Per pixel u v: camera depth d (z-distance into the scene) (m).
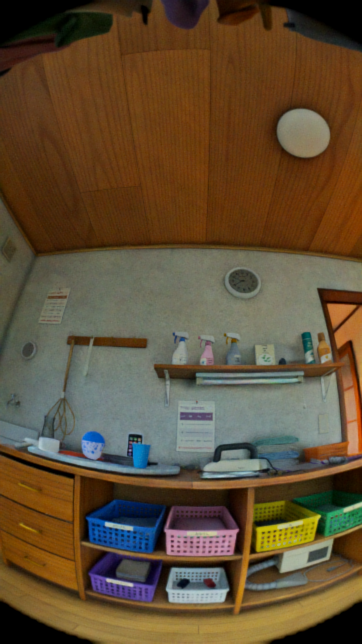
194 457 1.244
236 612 0.426
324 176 1.248
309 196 1.418
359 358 2.494
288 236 1.782
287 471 0.860
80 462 0.812
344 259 1.874
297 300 1.691
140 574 0.707
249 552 0.613
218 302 1.704
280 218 1.635
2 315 1.606
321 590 0.426
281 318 1.628
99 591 0.516
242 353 1.524
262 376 1.310
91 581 0.591
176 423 1.341
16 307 1.766
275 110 0.923
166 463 1.232
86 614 0.331
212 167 1.328
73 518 0.695
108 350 1.567
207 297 1.726
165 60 0.704
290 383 1.415
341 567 0.522
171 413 1.370
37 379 1.478
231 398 1.396
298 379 1.291
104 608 0.427
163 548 0.707
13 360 1.545
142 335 1.609
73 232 1.828
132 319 1.667
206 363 1.366
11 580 0.359
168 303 1.715
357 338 2.567
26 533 0.620
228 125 1.059
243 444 0.917
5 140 0.991
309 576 0.563
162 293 1.756
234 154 1.230
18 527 0.629
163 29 0.506
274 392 1.396
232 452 1.246
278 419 1.317
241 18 0.093
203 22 0.451
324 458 0.998
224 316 1.652
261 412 1.345
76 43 0.506
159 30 0.512
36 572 0.503
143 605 0.474
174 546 0.664
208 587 0.635
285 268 1.833
